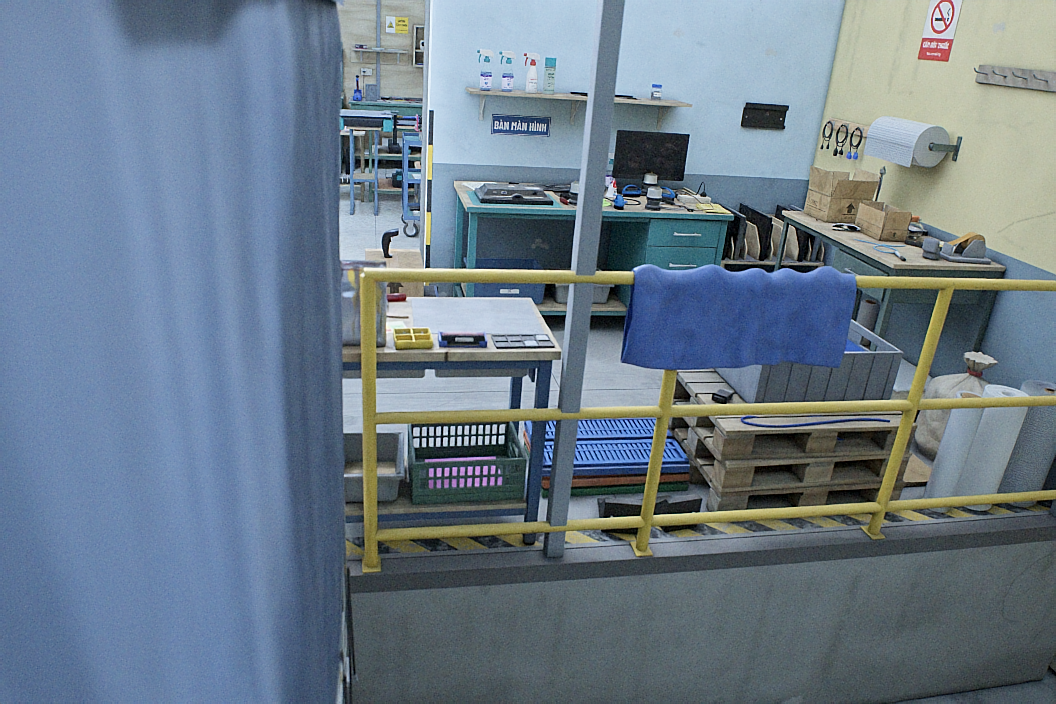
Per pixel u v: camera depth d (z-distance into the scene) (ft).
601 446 10.216
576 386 7.676
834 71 15.228
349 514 8.110
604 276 7.243
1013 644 10.578
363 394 7.302
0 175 0.467
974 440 9.771
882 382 9.632
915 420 12.381
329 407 4.096
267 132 1.789
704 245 13.917
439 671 8.757
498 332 8.011
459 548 8.543
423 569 8.166
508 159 14.897
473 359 7.548
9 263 0.471
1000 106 11.074
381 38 29.297
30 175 0.509
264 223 1.800
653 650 9.243
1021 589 10.109
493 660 8.836
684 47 14.620
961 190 11.906
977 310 11.618
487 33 13.890
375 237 20.501
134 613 0.682
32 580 0.501
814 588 9.321
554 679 9.140
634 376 13.240
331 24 4.689
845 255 11.835
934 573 9.630
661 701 9.650
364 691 8.681
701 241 13.874
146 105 0.904
